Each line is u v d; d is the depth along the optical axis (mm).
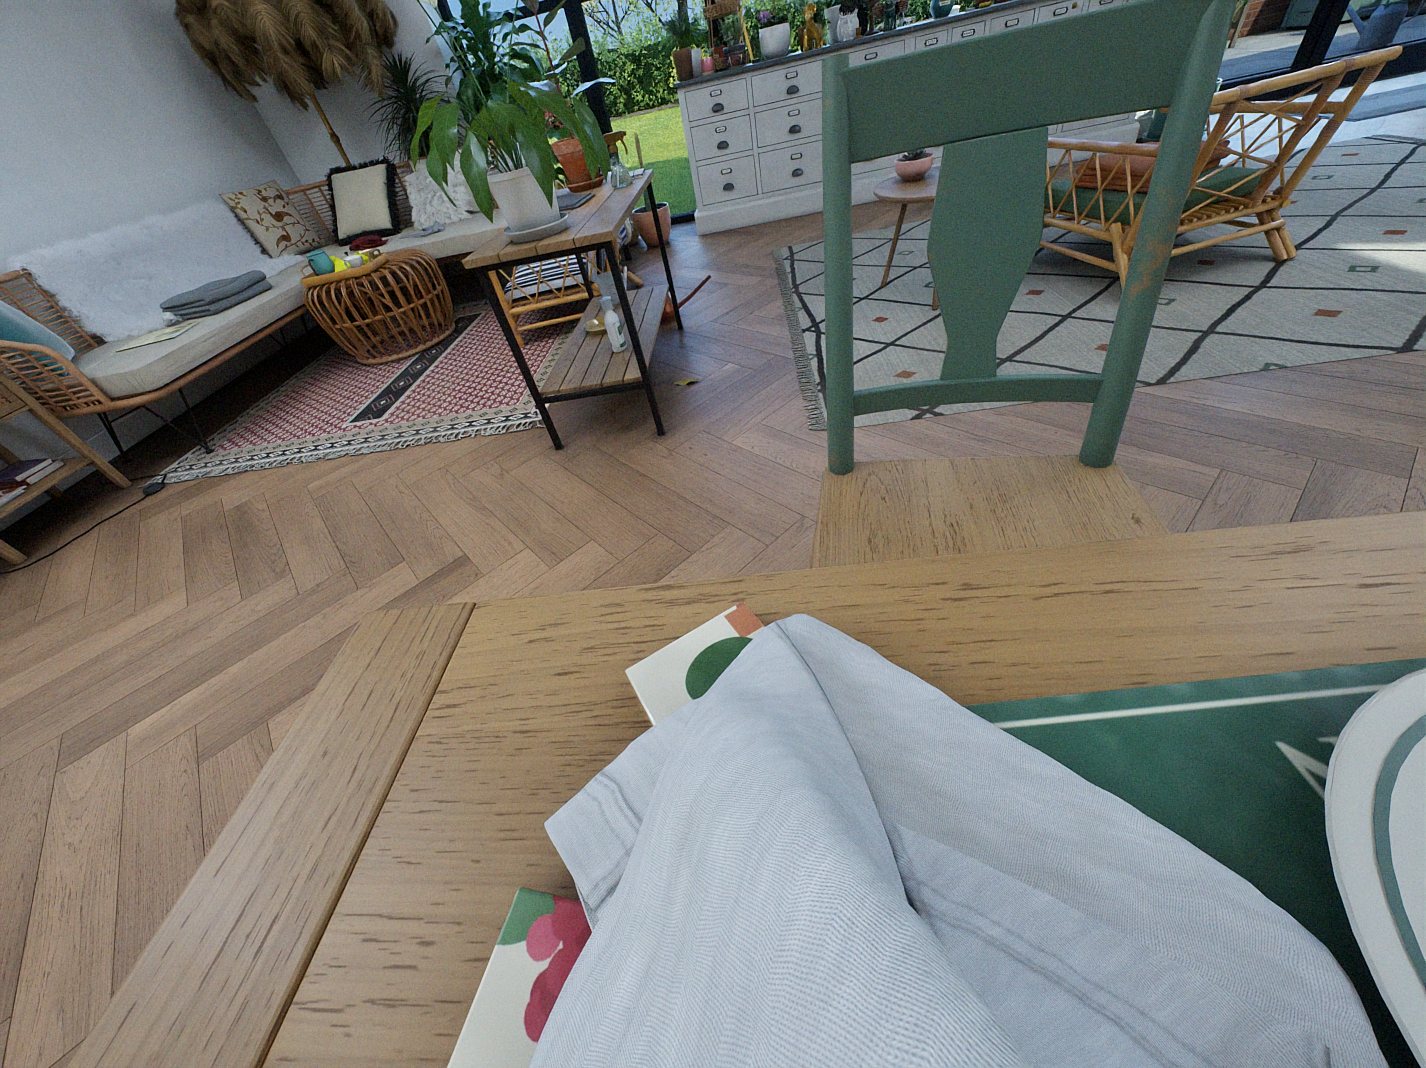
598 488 1649
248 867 198
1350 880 123
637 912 111
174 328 2471
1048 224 2168
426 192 3434
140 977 176
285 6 2677
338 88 3570
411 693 245
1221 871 130
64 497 2380
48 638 1593
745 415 1815
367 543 1658
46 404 2219
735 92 3300
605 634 250
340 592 1498
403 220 3756
